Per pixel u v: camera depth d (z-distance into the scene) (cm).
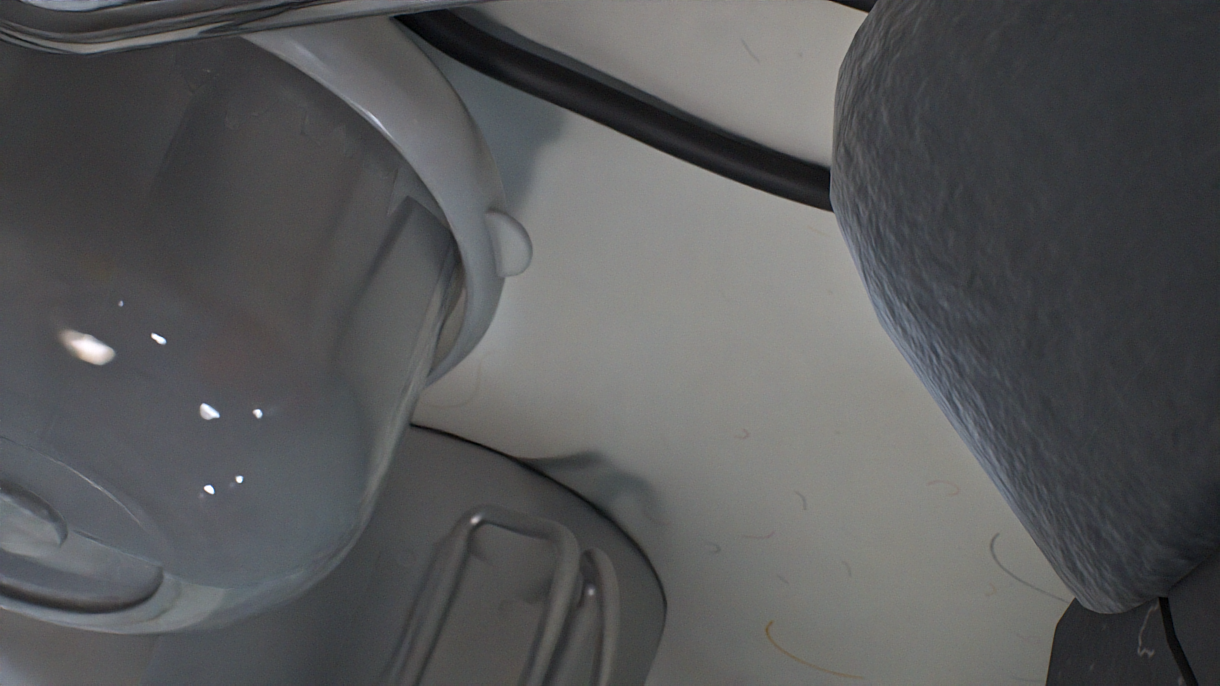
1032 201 10.0
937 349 10.5
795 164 41.5
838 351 45.8
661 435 50.0
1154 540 9.7
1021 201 10.0
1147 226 9.7
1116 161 9.8
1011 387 10.1
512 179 44.7
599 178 43.9
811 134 41.2
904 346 10.9
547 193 44.7
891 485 48.9
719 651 56.6
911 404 46.5
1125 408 9.7
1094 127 9.9
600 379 49.0
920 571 51.1
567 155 43.7
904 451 47.8
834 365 46.2
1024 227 10.0
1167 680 9.7
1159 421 9.6
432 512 51.3
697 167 42.8
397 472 51.8
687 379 48.1
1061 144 9.9
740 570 53.3
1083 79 9.9
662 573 54.5
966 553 50.0
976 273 10.2
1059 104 10.0
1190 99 9.8
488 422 51.6
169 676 50.9
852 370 46.2
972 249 10.2
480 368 50.1
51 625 67.3
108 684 69.4
